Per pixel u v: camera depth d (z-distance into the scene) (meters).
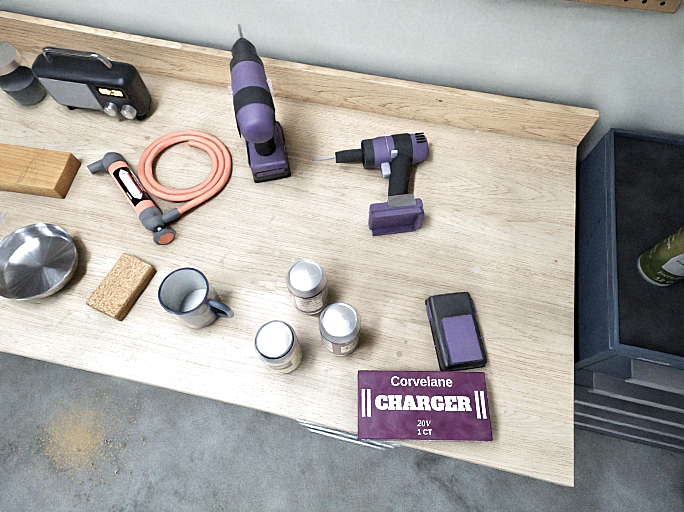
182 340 0.794
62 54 0.925
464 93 0.909
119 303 0.793
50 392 1.651
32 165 0.904
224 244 0.872
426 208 0.903
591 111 0.887
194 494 1.511
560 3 0.738
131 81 0.911
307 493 1.509
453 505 1.493
